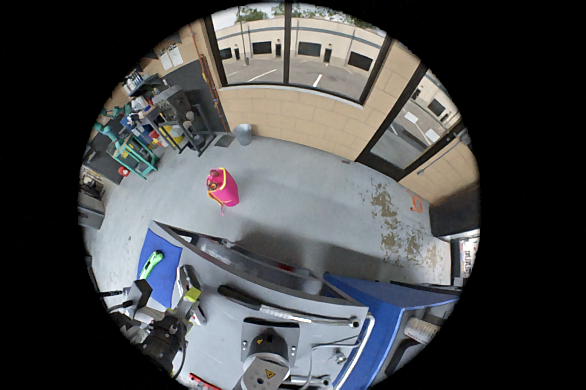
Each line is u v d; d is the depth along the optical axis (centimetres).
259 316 20.7
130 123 95.0
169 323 9.1
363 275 94.3
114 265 79.3
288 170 139.2
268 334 17.8
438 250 92.3
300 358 15.7
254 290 23.2
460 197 58.4
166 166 149.5
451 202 74.1
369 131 98.1
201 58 58.5
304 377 12.6
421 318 13.5
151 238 26.2
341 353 14.4
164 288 21.0
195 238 57.0
